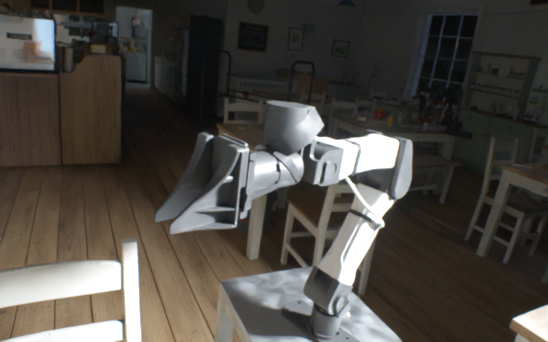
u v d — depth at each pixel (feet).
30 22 10.444
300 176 1.714
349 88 25.920
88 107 11.878
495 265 8.943
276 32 23.567
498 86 17.504
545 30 15.553
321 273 2.461
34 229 8.005
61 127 11.703
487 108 18.105
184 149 15.557
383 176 2.396
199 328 5.849
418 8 21.479
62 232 8.063
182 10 30.638
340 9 24.967
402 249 9.249
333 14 24.937
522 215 8.647
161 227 8.857
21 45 10.534
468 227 11.093
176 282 6.904
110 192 10.446
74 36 39.298
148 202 10.115
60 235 7.933
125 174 11.940
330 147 1.865
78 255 7.318
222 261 7.762
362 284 7.137
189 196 1.509
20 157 11.419
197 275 7.193
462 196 13.932
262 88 22.086
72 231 8.163
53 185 10.409
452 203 13.028
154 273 7.089
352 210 2.444
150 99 27.178
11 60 10.544
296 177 1.695
